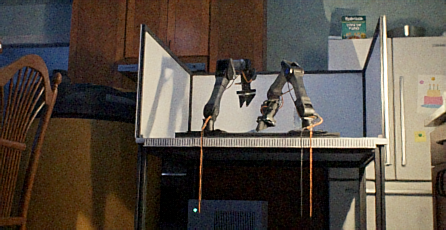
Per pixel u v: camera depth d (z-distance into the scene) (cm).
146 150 272.1
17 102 202.8
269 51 476.6
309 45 471.0
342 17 418.0
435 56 373.1
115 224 292.9
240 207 306.3
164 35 461.7
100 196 290.6
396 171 365.4
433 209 221.6
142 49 281.2
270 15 482.0
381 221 247.2
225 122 379.5
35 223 285.2
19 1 519.2
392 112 372.2
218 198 400.8
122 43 467.5
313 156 327.4
